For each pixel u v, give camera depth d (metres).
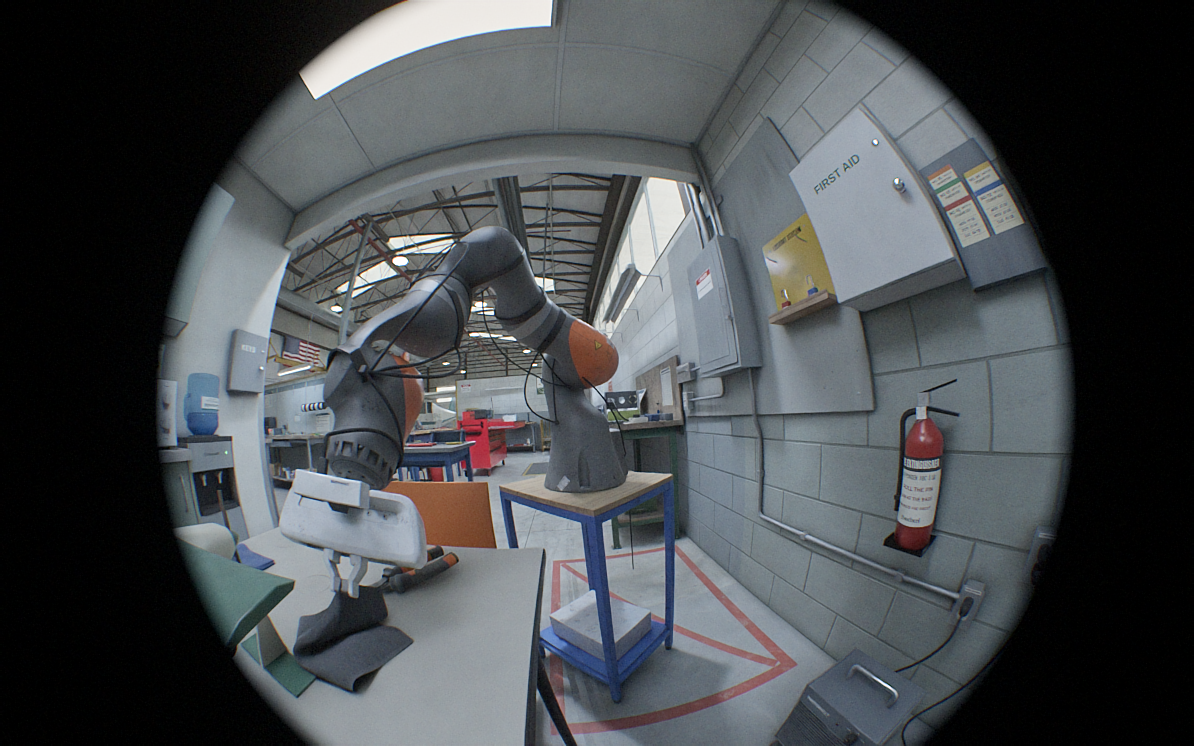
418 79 0.404
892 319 0.466
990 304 0.160
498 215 5.129
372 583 0.239
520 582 0.328
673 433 2.000
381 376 0.269
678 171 1.204
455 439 2.267
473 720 0.092
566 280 8.510
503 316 0.622
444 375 0.337
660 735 0.399
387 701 0.075
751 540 1.180
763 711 0.399
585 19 0.322
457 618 0.225
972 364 0.240
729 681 0.584
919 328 0.384
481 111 0.780
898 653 0.262
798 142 0.547
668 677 0.667
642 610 0.839
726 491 1.444
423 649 0.157
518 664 0.171
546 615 1.100
